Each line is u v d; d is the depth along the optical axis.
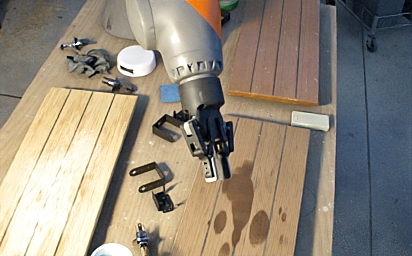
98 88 1.506
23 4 3.226
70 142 1.299
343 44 3.005
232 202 1.183
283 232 1.129
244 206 1.176
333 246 2.034
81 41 1.611
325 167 1.317
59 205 1.161
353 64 2.872
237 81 1.484
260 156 1.285
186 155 1.333
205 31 0.931
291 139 1.329
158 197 1.234
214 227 1.134
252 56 1.569
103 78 1.538
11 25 3.059
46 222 1.127
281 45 1.614
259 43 1.617
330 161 1.332
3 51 2.873
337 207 2.172
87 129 1.333
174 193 1.246
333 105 1.484
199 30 0.926
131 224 1.179
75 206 1.161
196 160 1.322
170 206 1.216
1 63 2.795
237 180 1.228
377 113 2.593
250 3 1.784
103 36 1.689
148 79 1.540
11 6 3.210
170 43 0.934
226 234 1.122
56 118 1.358
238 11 1.816
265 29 1.673
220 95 0.945
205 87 0.931
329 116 1.451
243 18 1.715
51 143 1.295
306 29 1.683
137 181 1.268
